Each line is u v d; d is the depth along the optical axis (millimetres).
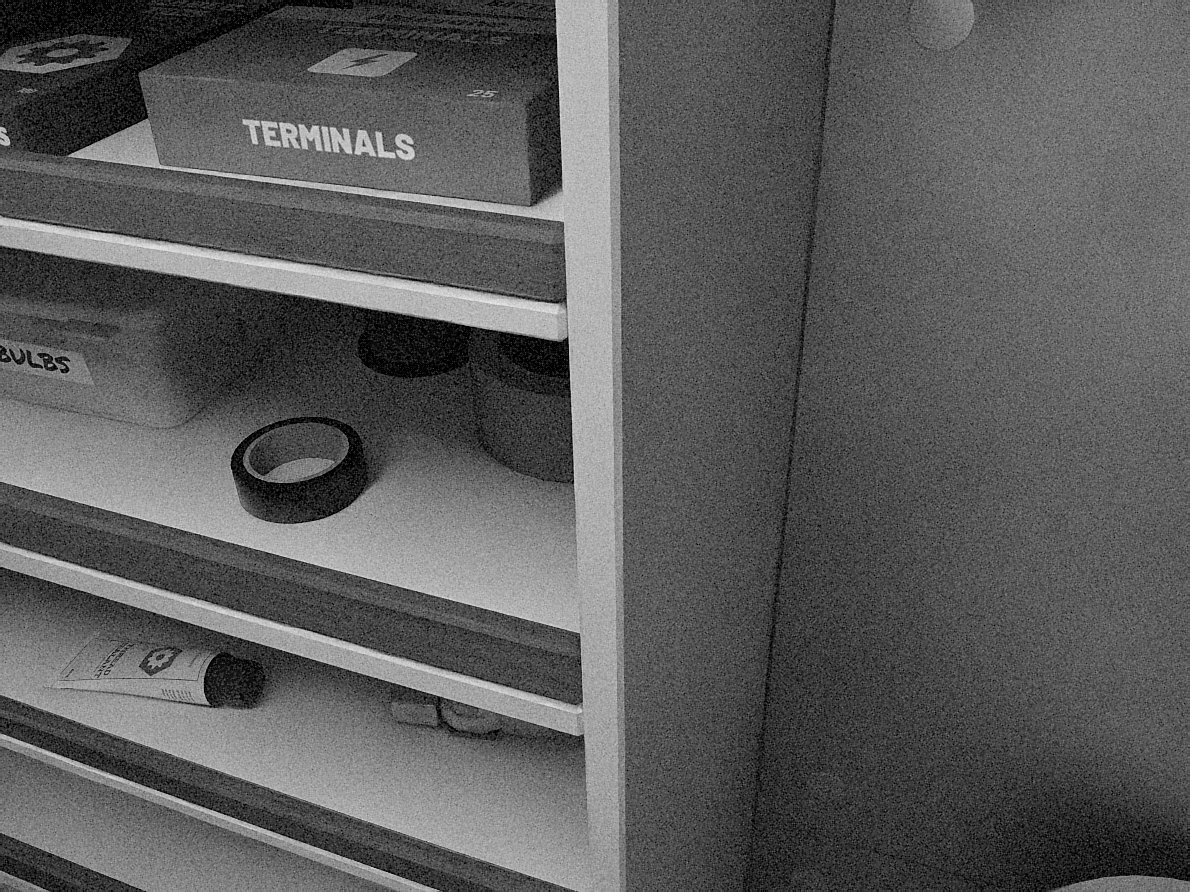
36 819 749
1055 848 771
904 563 684
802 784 828
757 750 815
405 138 371
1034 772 739
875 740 776
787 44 448
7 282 537
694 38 324
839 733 785
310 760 582
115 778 576
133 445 552
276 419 569
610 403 323
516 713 419
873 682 747
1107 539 623
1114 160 513
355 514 503
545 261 304
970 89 520
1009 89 513
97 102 431
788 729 801
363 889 702
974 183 543
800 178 534
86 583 480
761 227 467
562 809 554
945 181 547
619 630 375
